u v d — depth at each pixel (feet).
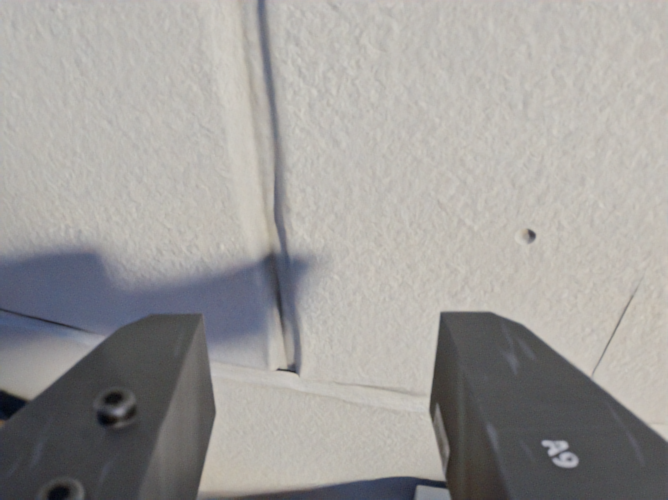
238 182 0.467
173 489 0.245
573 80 0.341
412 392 0.624
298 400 0.702
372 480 0.822
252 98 0.423
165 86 0.416
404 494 0.835
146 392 0.255
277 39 0.369
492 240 0.448
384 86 0.376
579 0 0.305
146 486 0.206
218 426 0.809
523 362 0.280
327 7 0.346
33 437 0.222
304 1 0.347
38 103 0.455
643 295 0.449
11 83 0.445
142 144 0.463
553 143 0.376
